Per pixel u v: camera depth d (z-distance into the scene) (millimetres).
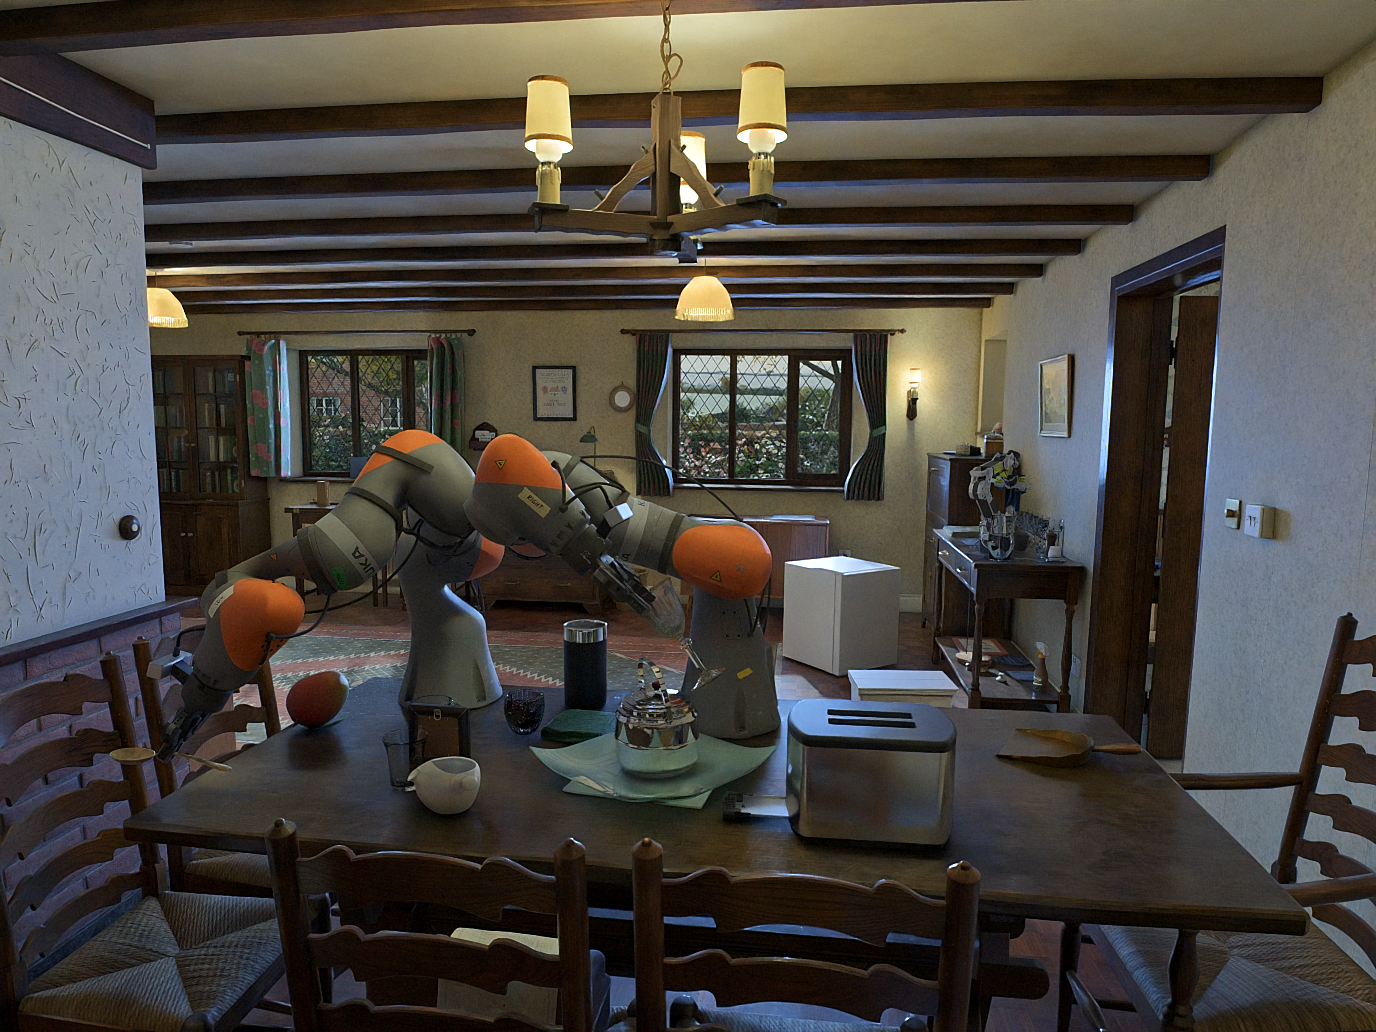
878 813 1346
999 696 4017
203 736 1995
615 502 1793
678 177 1593
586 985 1006
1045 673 4064
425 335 6810
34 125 1976
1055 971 2254
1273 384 2308
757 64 1419
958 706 4398
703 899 962
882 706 1489
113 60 2067
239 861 1882
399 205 3523
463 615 2010
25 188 1983
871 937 939
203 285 5249
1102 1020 1716
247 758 1680
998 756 1734
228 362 6694
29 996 1424
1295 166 2210
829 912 934
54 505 2095
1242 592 2454
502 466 1365
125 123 2241
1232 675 2498
